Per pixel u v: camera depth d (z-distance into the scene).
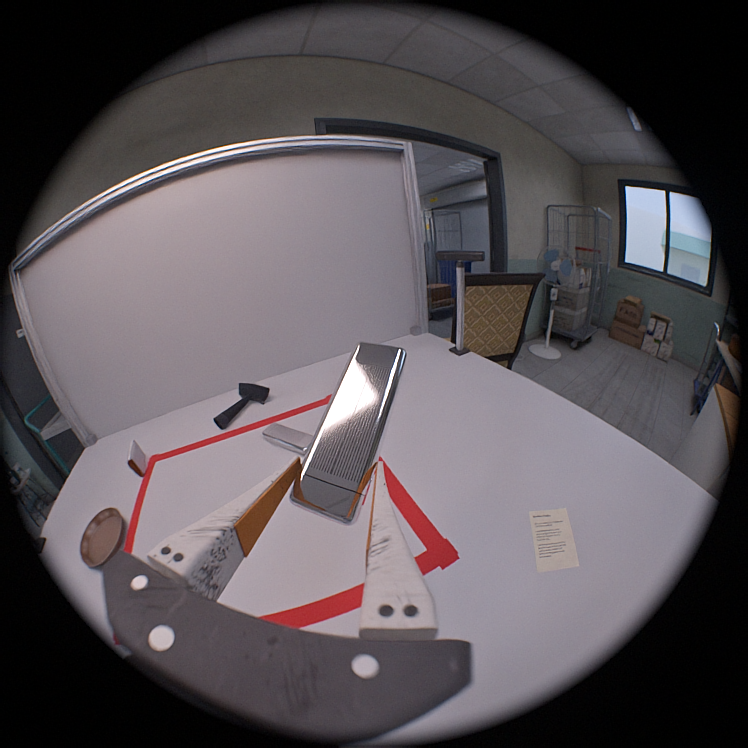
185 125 0.616
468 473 0.414
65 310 0.398
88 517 0.293
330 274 0.832
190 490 0.429
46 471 0.774
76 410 0.520
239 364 0.818
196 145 0.719
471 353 0.850
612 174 1.468
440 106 1.059
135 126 0.450
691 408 0.896
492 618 0.183
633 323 1.971
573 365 1.951
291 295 0.804
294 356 0.903
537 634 0.138
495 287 0.957
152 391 0.688
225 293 0.699
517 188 1.631
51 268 0.306
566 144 1.446
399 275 0.950
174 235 0.538
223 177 0.526
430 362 0.829
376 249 0.862
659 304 1.637
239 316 0.752
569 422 0.459
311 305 0.851
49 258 0.286
